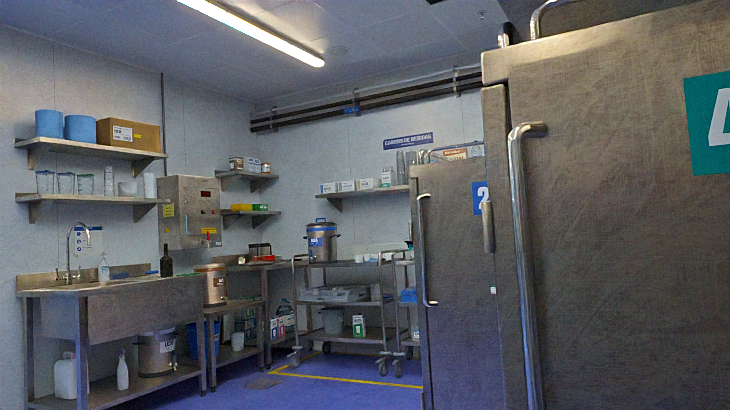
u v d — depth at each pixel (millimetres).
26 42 3370
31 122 3354
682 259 652
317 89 5031
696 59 650
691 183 650
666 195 663
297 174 5124
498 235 769
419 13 3487
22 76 3329
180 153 4452
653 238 668
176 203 4073
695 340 644
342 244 4846
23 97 3323
